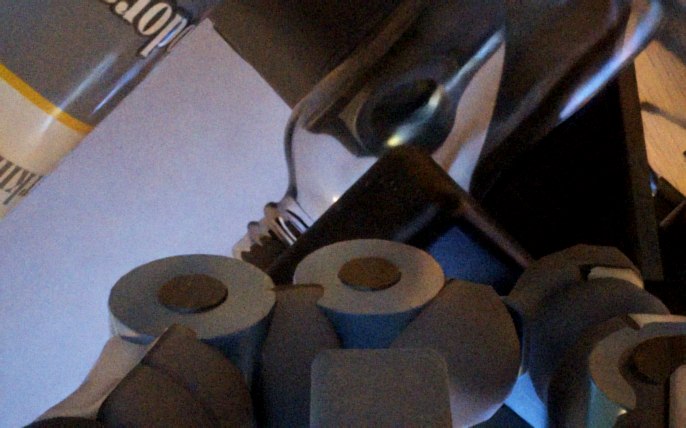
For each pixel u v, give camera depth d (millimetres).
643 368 249
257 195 634
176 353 230
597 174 360
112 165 552
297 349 240
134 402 220
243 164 610
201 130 573
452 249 286
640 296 273
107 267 598
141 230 595
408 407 180
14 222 537
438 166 290
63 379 637
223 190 614
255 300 242
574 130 367
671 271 462
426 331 242
